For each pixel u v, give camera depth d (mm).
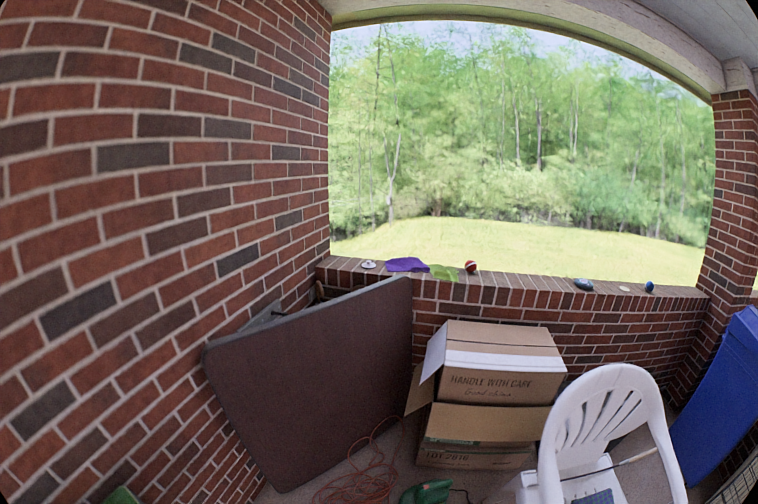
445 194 12842
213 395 634
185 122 485
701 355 589
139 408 362
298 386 809
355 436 1054
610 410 478
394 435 1195
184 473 430
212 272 657
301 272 1180
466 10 1146
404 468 984
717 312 522
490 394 806
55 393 150
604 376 500
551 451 428
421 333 1250
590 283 980
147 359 420
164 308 488
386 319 1075
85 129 229
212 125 576
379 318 1044
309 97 1045
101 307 313
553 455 421
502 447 853
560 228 11265
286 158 964
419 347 1278
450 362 826
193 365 569
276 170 913
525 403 777
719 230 559
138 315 410
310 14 870
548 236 8219
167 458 393
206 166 589
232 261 739
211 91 538
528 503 448
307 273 1241
